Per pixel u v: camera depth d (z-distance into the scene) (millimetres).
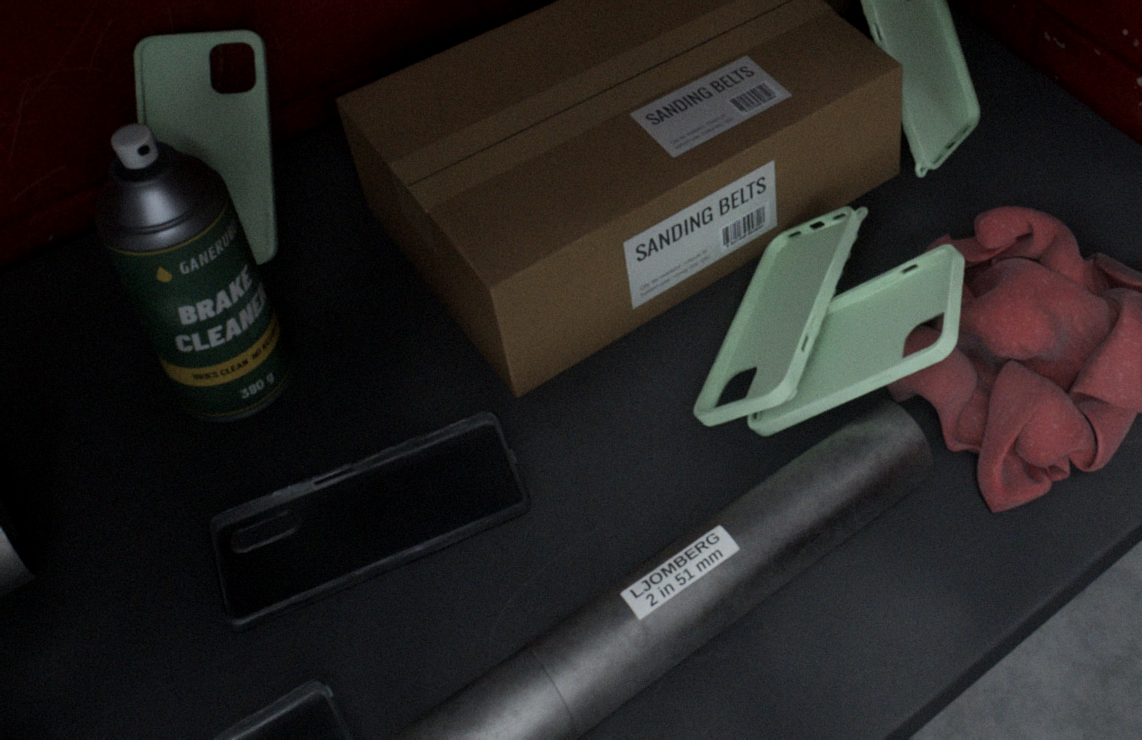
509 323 825
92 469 820
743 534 748
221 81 985
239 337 814
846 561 792
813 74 943
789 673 743
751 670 744
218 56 974
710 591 730
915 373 841
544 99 916
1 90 887
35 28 881
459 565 783
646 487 822
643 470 831
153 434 839
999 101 1078
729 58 952
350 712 721
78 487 811
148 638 747
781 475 780
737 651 751
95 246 944
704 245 909
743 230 928
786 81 937
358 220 969
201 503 806
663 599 720
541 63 943
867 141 970
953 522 812
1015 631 767
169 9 933
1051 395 813
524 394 868
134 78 941
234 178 938
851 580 783
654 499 817
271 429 844
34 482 813
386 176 887
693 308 921
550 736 683
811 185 953
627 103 916
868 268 951
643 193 858
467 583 775
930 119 1020
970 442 848
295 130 1046
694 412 850
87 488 811
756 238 943
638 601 718
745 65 947
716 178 882
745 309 914
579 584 777
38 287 917
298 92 1031
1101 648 953
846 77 942
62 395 857
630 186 862
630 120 905
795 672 744
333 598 766
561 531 800
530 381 864
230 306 800
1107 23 1086
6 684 726
